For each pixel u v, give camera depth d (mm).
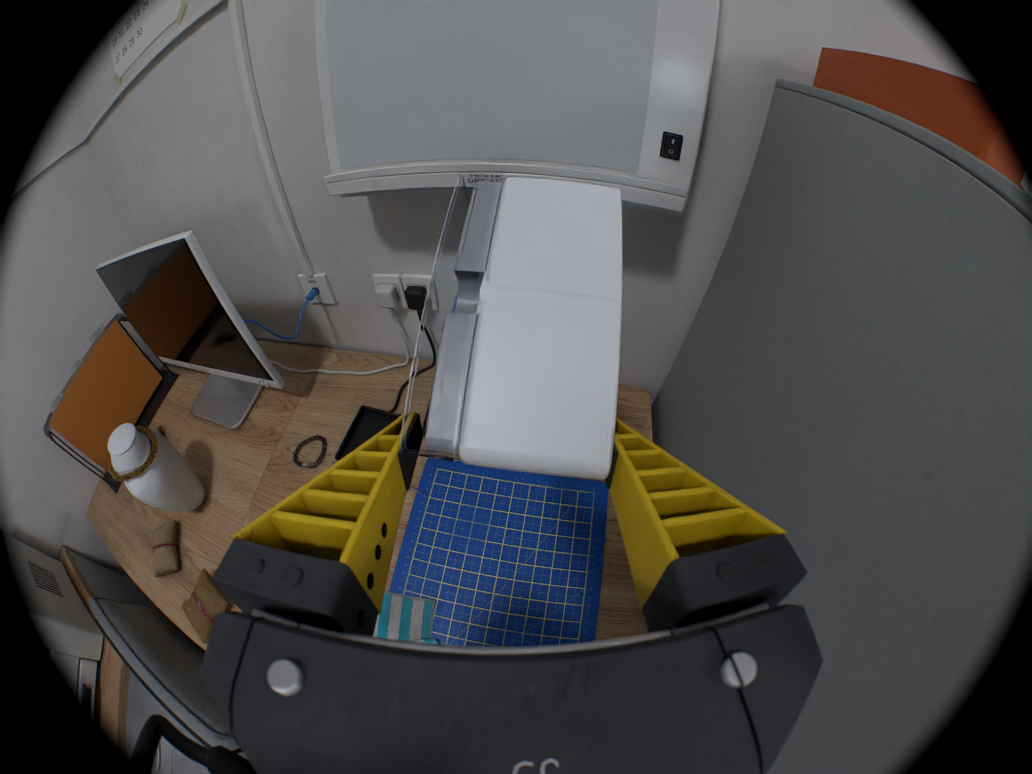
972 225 52
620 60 214
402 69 238
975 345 63
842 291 176
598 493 525
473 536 481
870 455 139
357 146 304
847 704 76
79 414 338
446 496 518
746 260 333
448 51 224
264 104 289
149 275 324
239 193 410
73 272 303
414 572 442
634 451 97
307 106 304
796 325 239
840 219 168
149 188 363
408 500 513
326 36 198
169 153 313
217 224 461
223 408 588
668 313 517
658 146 271
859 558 126
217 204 423
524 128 281
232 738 156
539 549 471
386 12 186
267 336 733
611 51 209
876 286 140
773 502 240
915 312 107
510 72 239
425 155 311
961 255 65
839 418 176
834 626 122
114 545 345
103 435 417
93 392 385
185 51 167
